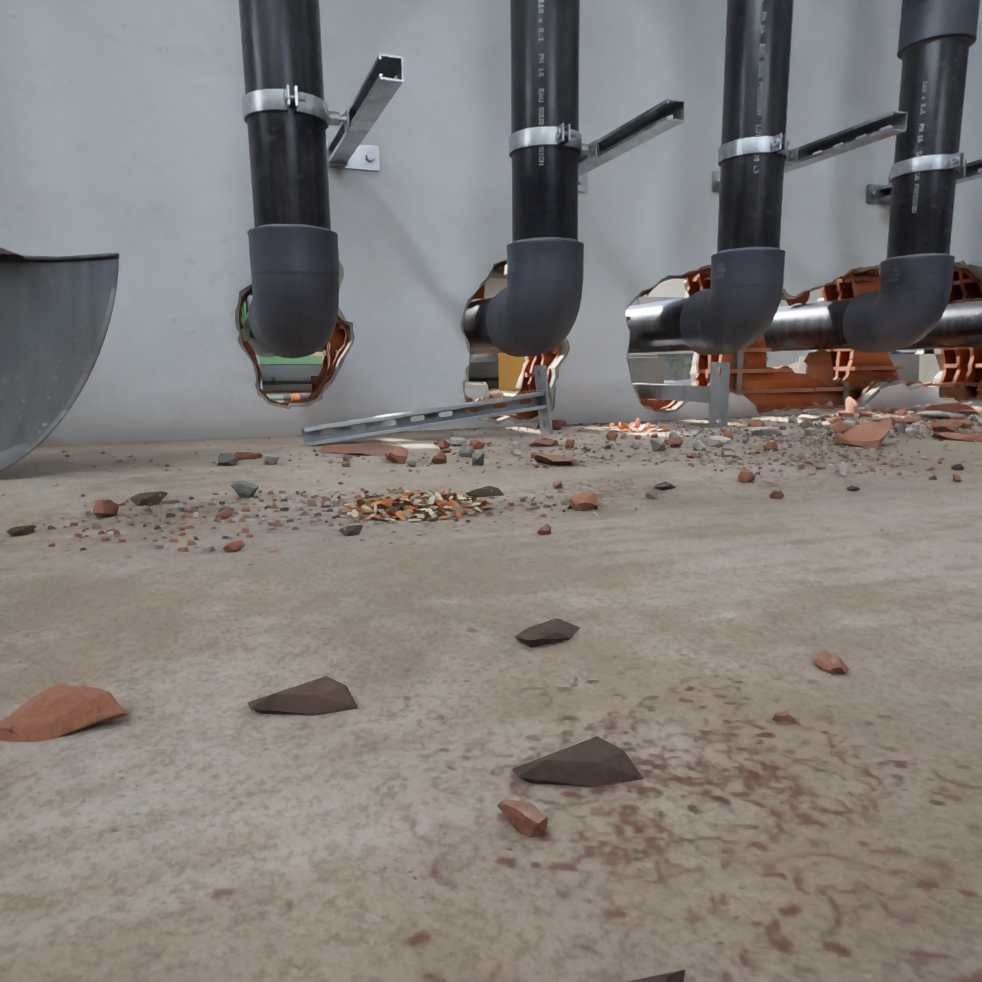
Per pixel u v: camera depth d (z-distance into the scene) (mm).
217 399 1340
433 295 1446
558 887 178
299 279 1111
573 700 276
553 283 1249
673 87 1557
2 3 1163
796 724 256
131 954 161
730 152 1380
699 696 278
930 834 197
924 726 255
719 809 208
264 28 1064
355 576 444
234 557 493
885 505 642
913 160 1514
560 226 1245
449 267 1450
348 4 1326
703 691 282
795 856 187
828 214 1732
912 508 628
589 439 1250
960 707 268
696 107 1581
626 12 1501
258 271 1118
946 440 1151
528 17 1201
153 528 588
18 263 924
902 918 168
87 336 914
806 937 163
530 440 1247
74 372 903
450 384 1483
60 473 913
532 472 870
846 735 249
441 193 1425
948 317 1922
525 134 1225
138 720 266
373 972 154
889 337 1603
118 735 256
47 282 925
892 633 341
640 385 1675
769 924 165
